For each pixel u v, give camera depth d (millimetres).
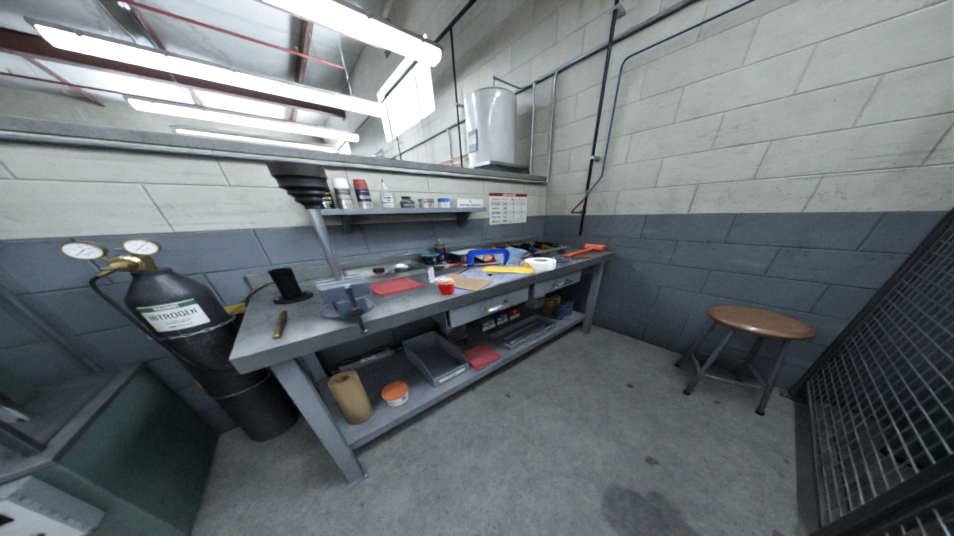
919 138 811
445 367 1296
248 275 965
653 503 805
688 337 1549
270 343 556
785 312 1186
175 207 798
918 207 852
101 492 572
